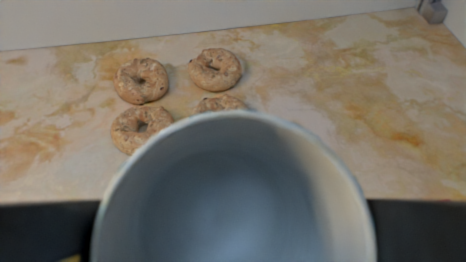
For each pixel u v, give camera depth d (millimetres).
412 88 674
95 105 651
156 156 122
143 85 649
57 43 740
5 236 72
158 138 111
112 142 603
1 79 688
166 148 122
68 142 603
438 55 725
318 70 703
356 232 121
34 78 690
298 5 766
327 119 631
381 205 112
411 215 93
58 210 92
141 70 671
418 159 583
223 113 113
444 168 573
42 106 649
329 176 124
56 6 686
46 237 87
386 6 805
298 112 641
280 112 641
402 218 98
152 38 760
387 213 108
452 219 76
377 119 631
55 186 554
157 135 111
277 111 642
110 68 707
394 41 752
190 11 735
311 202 147
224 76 652
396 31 770
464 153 589
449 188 552
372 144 600
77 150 593
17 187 554
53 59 721
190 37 762
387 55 727
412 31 770
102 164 577
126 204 125
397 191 549
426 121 628
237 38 760
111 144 600
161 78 654
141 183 131
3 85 679
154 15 729
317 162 125
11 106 649
